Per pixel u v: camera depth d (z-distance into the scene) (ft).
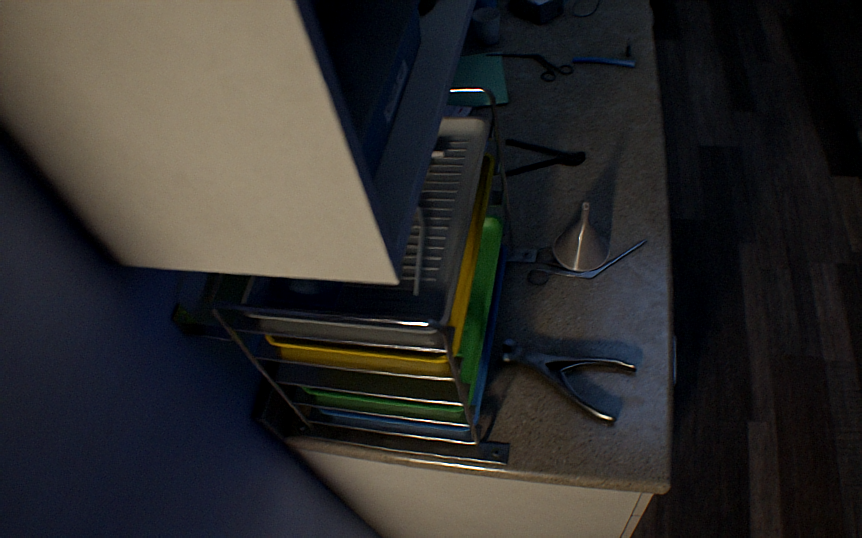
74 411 1.854
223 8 1.057
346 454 3.124
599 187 3.812
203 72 1.199
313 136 1.297
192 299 2.481
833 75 8.234
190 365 2.485
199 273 2.520
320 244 1.627
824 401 5.512
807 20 9.139
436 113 2.020
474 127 2.777
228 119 1.302
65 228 1.790
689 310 6.455
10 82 1.323
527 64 4.716
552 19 5.057
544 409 3.020
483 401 3.113
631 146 3.975
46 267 1.725
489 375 3.194
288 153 1.357
